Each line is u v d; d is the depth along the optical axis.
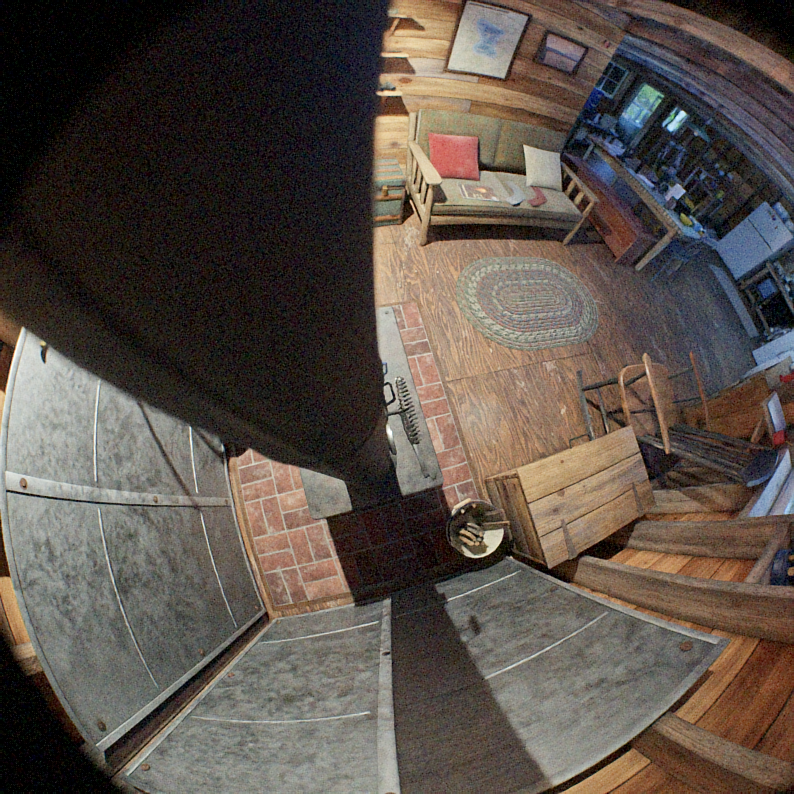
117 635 0.241
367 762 0.262
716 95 0.778
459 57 0.934
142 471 0.605
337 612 1.138
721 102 0.797
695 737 0.149
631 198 3.270
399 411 0.448
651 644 0.406
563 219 1.993
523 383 1.815
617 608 0.596
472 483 1.572
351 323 0.115
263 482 1.320
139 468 0.592
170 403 0.069
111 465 0.457
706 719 0.217
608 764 0.235
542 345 1.931
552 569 1.353
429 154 1.615
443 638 0.748
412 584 1.361
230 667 0.581
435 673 0.565
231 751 0.204
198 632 0.573
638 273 2.546
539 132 1.591
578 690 0.371
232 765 0.163
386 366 0.897
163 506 0.673
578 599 0.737
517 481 1.155
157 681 0.275
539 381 1.846
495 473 1.620
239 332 0.063
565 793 0.198
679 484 1.752
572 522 1.094
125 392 0.055
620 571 0.849
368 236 0.093
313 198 0.050
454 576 1.339
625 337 2.177
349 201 0.064
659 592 0.671
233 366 0.071
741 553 0.654
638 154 3.898
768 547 0.464
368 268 0.108
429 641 0.746
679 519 1.286
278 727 0.334
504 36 0.765
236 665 0.607
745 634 0.357
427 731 0.351
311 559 1.277
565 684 0.402
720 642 0.290
